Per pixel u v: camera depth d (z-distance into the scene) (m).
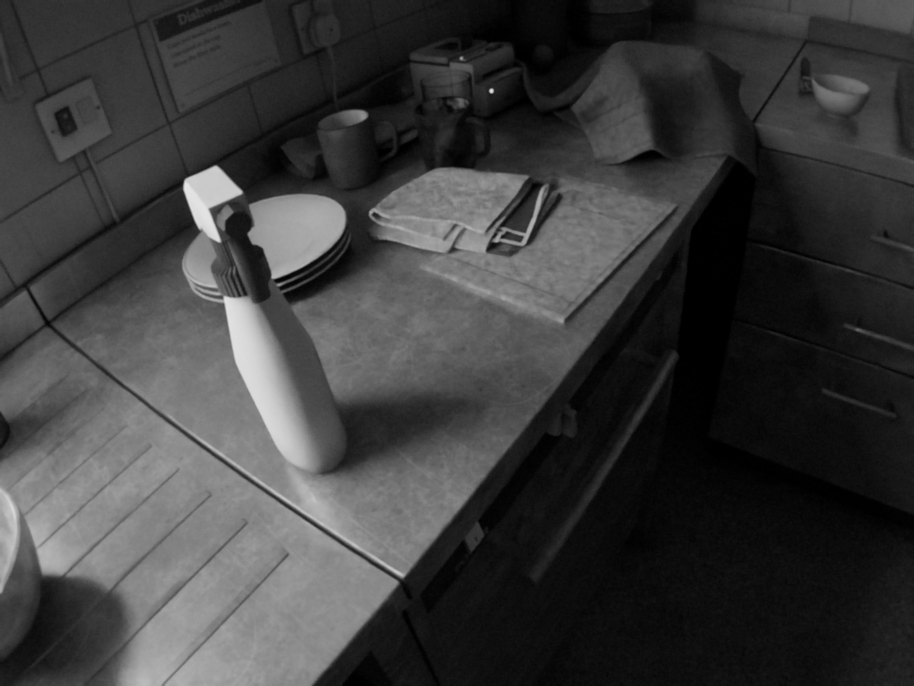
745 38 1.305
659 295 0.863
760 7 1.312
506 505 0.628
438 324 0.629
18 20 0.592
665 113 0.831
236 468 0.521
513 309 0.632
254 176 0.955
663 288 0.870
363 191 0.882
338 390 0.575
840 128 0.886
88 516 0.491
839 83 0.932
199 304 0.719
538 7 1.182
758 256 1.070
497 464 0.490
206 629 0.402
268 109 0.951
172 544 0.462
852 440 1.162
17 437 0.581
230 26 0.835
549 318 0.614
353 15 1.021
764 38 1.301
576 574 1.002
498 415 0.526
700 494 1.447
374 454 0.511
